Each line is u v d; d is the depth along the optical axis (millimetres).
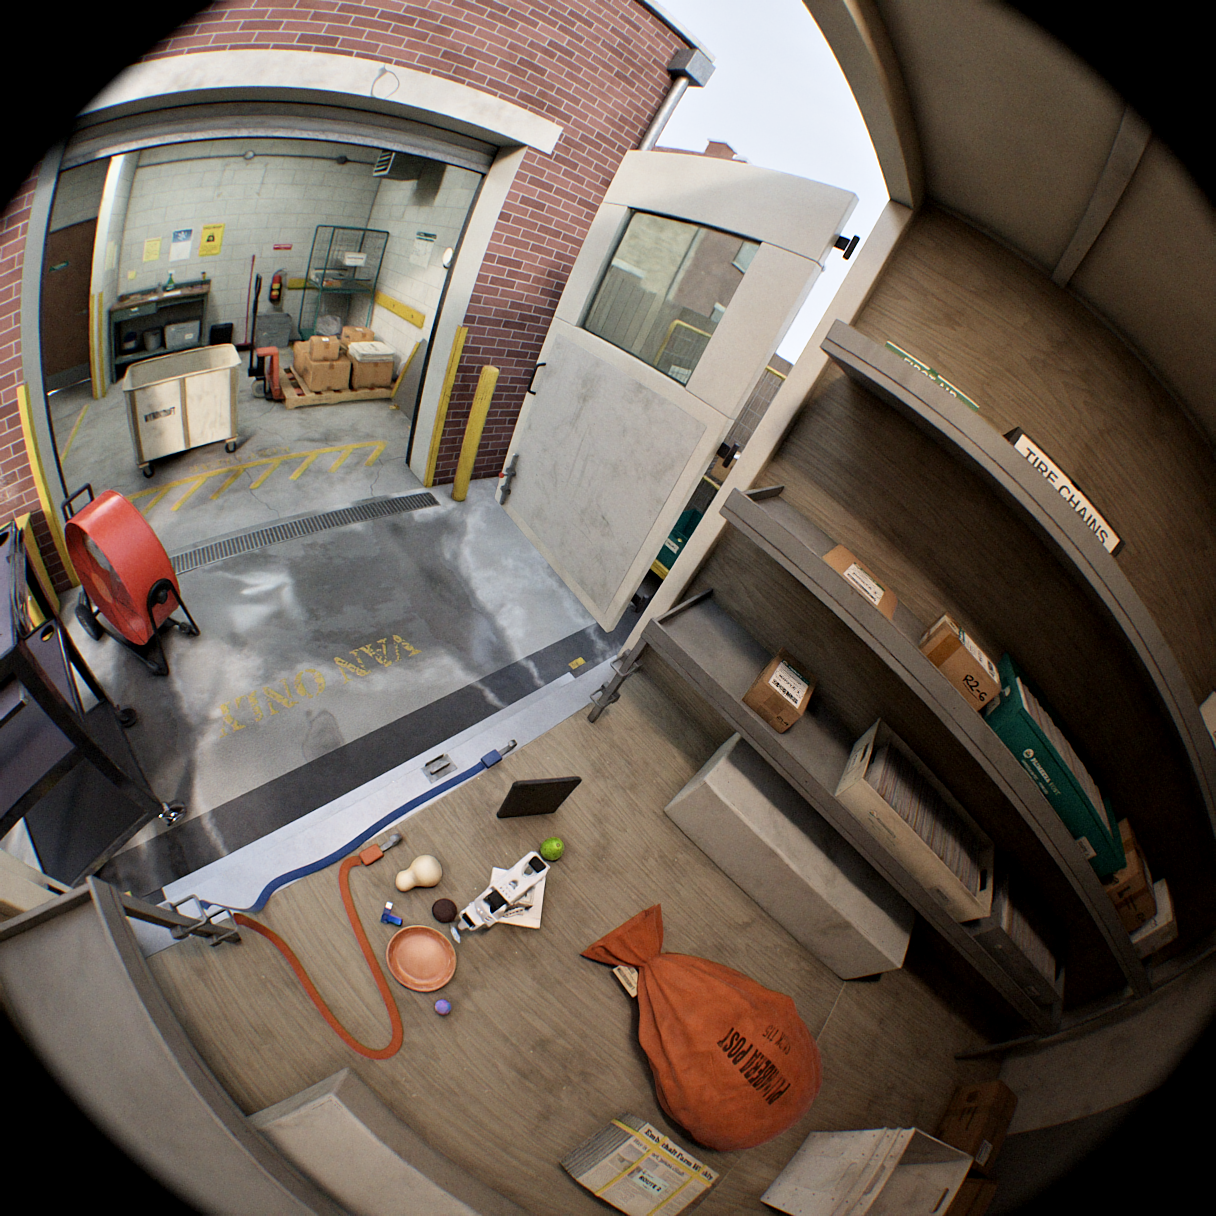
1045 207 258
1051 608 702
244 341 3589
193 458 2100
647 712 1517
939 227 559
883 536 964
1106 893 407
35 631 502
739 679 1138
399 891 810
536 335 2584
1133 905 358
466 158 1481
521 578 2636
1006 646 807
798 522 1020
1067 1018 536
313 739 1453
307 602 1865
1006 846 867
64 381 1636
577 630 2513
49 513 805
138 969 162
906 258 656
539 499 1809
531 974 785
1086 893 449
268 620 1692
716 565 1318
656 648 1114
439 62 721
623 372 1330
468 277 1992
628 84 1252
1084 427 524
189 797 1021
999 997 862
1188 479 328
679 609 1205
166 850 840
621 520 1507
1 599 264
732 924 1042
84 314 1396
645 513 1423
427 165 2636
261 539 1972
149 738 1043
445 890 860
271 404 2925
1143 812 505
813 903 966
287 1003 494
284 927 617
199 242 2123
